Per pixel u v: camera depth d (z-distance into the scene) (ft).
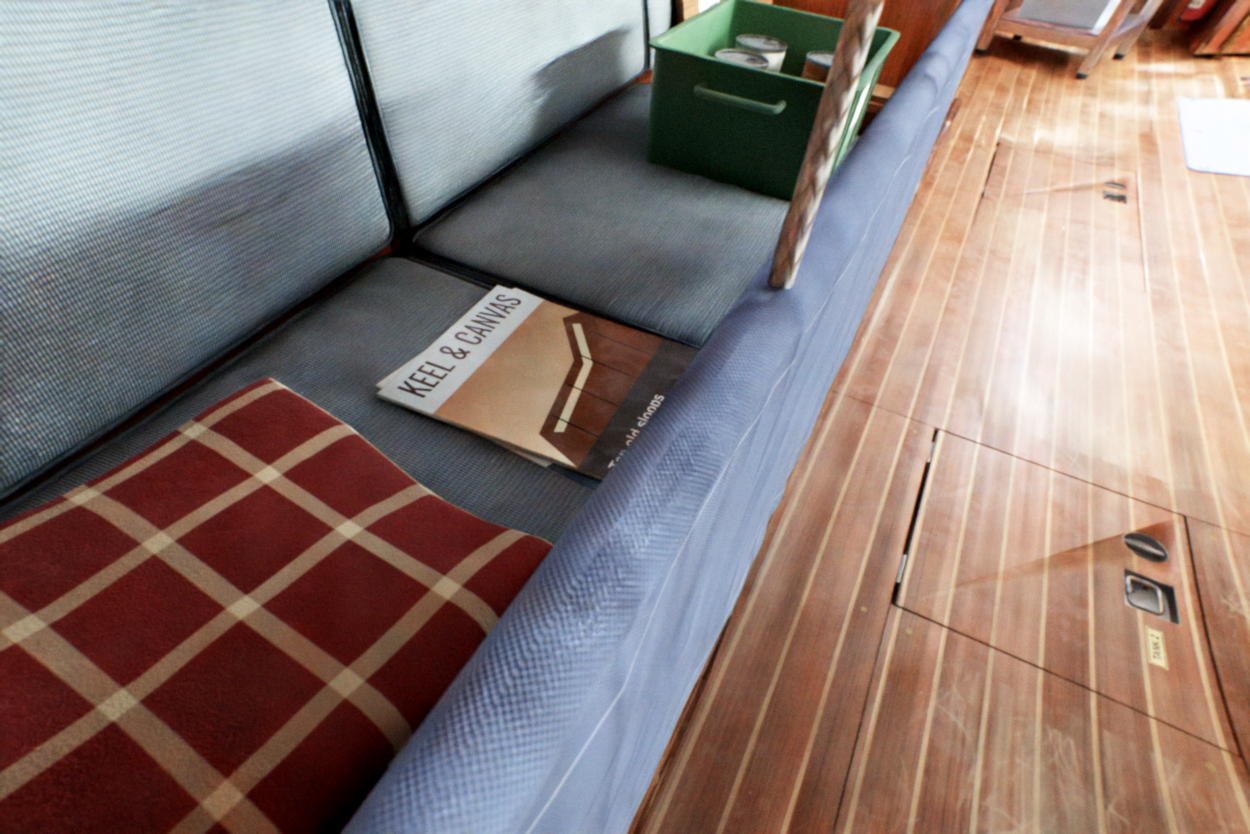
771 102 2.981
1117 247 6.679
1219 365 5.334
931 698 3.131
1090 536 3.944
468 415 1.938
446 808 0.277
